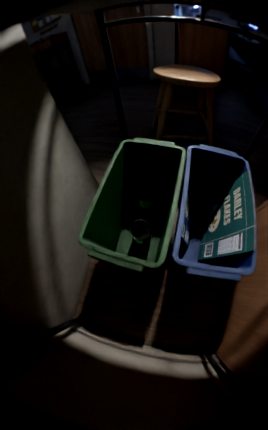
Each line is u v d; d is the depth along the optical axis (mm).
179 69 447
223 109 1003
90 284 577
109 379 222
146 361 348
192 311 497
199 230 621
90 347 359
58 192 355
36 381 125
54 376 167
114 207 525
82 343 368
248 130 878
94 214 400
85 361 273
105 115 1055
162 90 601
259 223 432
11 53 91
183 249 597
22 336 235
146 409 129
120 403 141
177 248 327
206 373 274
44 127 249
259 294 320
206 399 148
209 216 584
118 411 115
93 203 393
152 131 908
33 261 298
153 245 616
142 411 122
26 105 184
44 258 338
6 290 213
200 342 432
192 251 589
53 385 137
